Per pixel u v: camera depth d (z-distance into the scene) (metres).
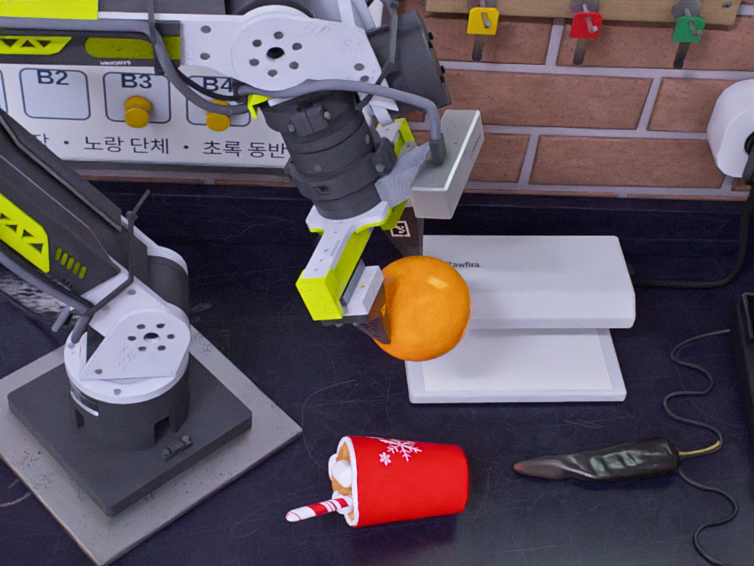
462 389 1.133
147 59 0.795
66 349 1.023
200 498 1.039
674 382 1.181
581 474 1.084
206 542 1.021
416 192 0.842
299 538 1.031
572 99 1.174
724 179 1.259
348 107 0.856
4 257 0.879
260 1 0.797
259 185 1.228
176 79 0.803
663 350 1.207
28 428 1.065
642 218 1.256
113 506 1.010
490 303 1.108
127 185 1.206
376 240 1.258
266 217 1.228
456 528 1.051
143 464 1.037
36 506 1.030
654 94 1.180
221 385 1.099
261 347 1.164
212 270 1.224
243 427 1.081
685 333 1.224
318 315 0.875
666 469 1.091
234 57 0.800
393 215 0.903
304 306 1.203
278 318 1.190
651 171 1.242
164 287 0.972
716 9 1.096
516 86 1.160
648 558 1.049
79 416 1.046
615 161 1.230
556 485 1.089
